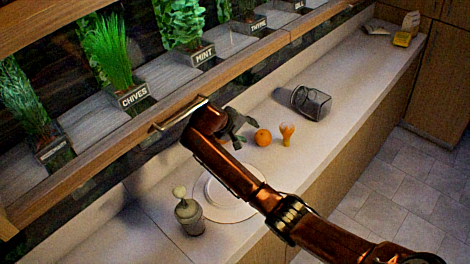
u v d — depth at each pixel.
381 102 1.497
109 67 0.636
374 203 1.936
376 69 1.498
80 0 0.424
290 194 0.742
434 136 2.212
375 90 1.371
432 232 1.709
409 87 2.050
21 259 0.768
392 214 1.854
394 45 1.671
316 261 1.701
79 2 0.424
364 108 1.286
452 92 1.839
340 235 0.531
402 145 2.275
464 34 1.562
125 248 0.913
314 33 1.471
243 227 0.939
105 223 0.987
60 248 0.875
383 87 1.383
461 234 1.655
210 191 1.026
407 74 1.779
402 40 1.613
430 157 2.150
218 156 0.770
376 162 2.186
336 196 1.665
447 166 2.063
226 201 0.991
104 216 0.972
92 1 0.439
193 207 0.852
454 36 1.620
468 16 1.481
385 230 1.780
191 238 0.926
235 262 0.921
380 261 0.429
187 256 0.882
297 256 1.741
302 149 1.152
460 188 1.905
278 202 0.720
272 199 0.719
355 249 0.484
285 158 1.129
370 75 1.463
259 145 1.163
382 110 1.607
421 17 1.719
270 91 1.400
